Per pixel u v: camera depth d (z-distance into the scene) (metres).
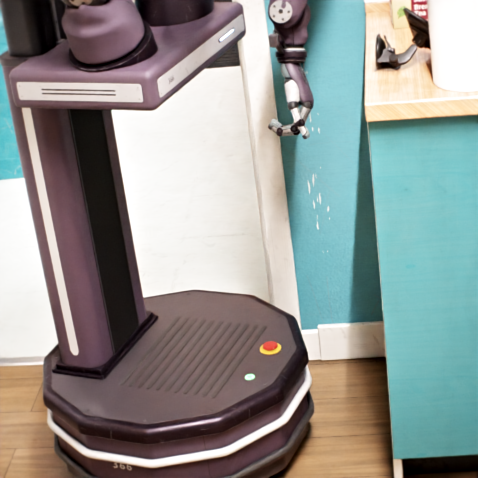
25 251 4.060
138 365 2.857
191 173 4.462
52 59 2.467
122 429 2.650
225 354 2.856
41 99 2.434
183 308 3.071
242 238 3.956
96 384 2.808
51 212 2.677
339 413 3.046
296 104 2.634
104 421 2.674
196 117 4.953
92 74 2.368
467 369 2.584
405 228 2.456
